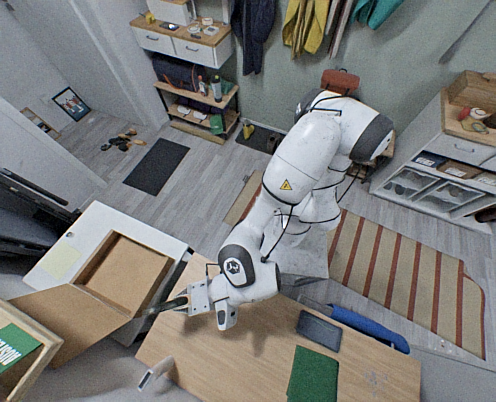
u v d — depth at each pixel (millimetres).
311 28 1323
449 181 1491
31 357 351
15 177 711
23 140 1278
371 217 1843
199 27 1544
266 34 1467
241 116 2361
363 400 604
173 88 1979
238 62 1826
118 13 1515
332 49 1350
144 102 2000
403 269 1626
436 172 1461
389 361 649
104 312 639
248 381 621
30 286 776
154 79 2030
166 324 688
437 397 936
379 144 372
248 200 1903
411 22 1177
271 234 998
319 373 609
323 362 621
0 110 1131
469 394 824
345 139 395
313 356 628
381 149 385
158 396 531
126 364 597
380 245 1717
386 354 658
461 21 1097
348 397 607
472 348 1385
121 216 894
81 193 1757
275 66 1717
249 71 1726
